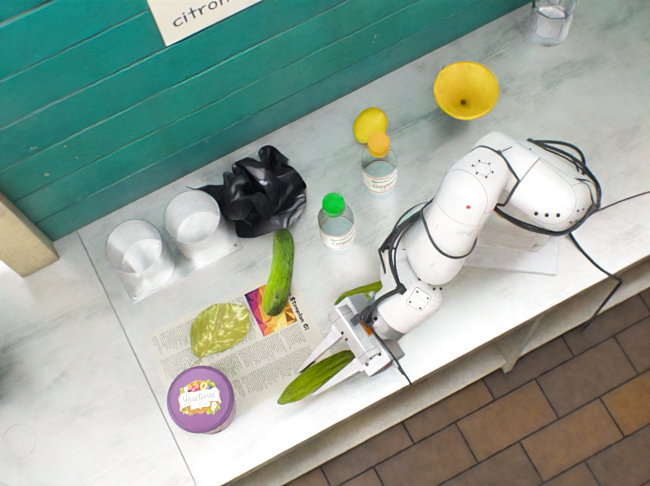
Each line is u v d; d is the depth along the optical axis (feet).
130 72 4.940
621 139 6.179
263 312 5.959
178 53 5.001
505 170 4.440
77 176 5.587
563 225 4.537
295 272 6.029
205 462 5.701
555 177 4.481
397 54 6.211
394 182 5.985
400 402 8.431
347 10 5.440
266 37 5.276
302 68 5.767
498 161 4.428
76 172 5.543
